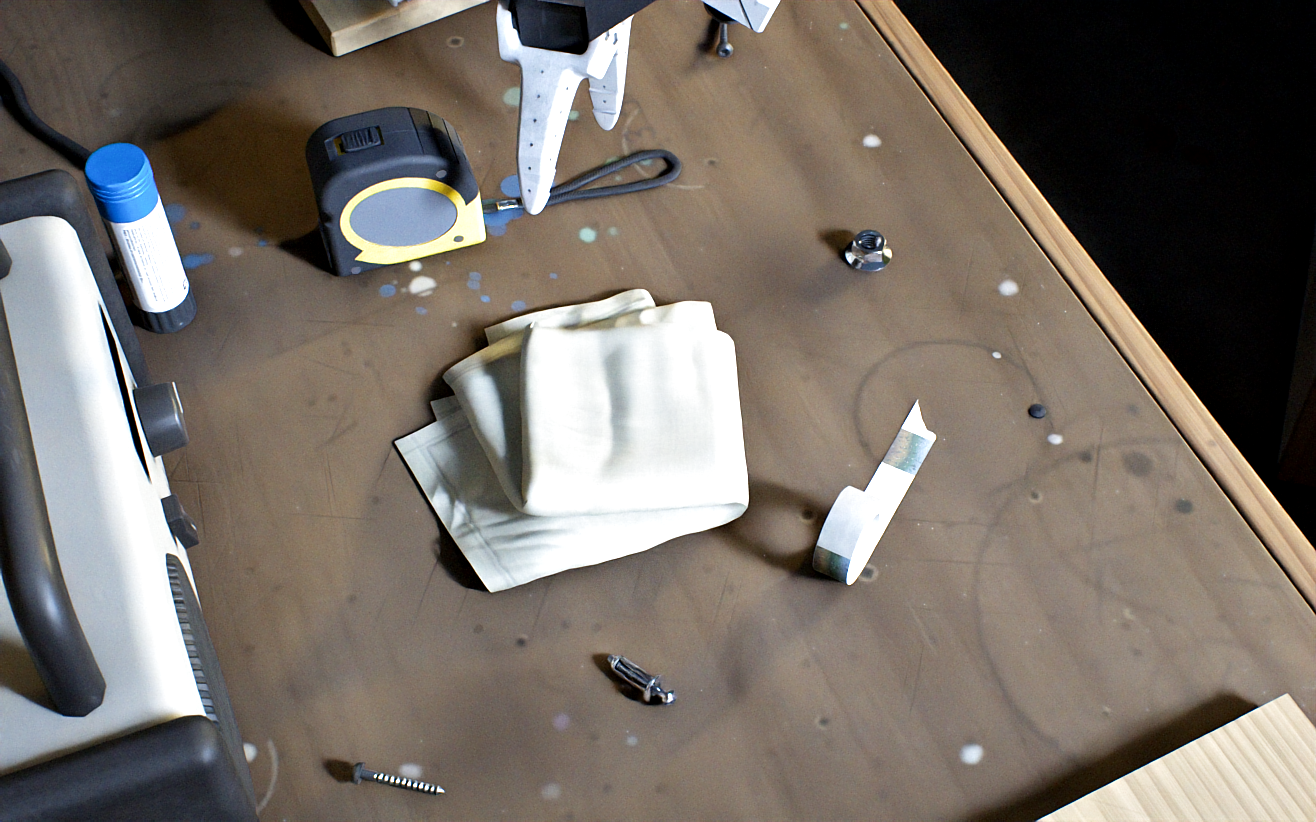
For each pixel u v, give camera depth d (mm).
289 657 732
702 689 722
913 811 691
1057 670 726
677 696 720
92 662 547
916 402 804
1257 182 2143
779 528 766
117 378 664
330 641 736
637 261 855
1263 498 774
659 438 769
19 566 527
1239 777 681
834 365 817
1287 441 1847
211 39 947
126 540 589
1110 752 705
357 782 694
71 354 633
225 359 822
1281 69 2255
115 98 922
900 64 932
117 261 857
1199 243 2088
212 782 546
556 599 747
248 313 838
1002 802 693
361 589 751
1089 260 854
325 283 848
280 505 775
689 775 700
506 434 776
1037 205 874
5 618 570
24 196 669
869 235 852
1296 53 2272
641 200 878
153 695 555
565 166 891
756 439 794
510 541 749
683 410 777
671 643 734
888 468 783
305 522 770
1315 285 1937
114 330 726
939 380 812
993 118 2209
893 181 883
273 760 706
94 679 548
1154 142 2183
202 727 542
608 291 844
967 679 724
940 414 801
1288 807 673
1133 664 727
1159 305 2034
